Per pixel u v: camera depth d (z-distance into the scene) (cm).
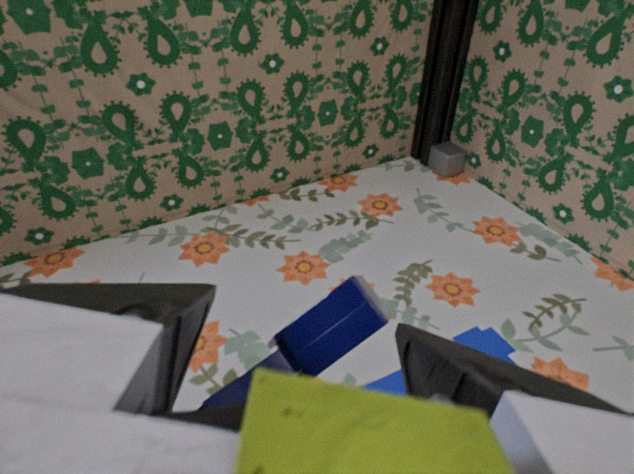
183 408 35.3
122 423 5.1
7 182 44.4
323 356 12.4
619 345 39.8
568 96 46.6
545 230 53.1
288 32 48.7
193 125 49.7
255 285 46.2
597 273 47.2
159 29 42.8
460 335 40.7
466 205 57.5
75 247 51.5
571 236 51.1
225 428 7.2
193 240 52.3
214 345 40.1
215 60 46.8
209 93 48.5
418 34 56.5
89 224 50.8
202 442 5.1
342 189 61.0
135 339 6.7
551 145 50.0
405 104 62.1
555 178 50.8
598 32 42.2
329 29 50.6
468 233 52.8
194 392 36.4
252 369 12.5
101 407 5.4
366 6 51.1
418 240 51.9
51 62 40.3
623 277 46.6
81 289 9.1
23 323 6.5
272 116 53.6
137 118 46.5
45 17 38.3
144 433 5.0
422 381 11.2
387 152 65.7
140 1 40.8
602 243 47.9
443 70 56.7
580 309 43.2
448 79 57.9
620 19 40.3
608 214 46.4
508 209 56.7
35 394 5.3
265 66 49.6
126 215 52.2
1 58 38.6
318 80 53.7
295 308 43.6
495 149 57.5
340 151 61.5
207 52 46.0
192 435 5.2
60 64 40.7
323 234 53.0
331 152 60.9
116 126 46.0
